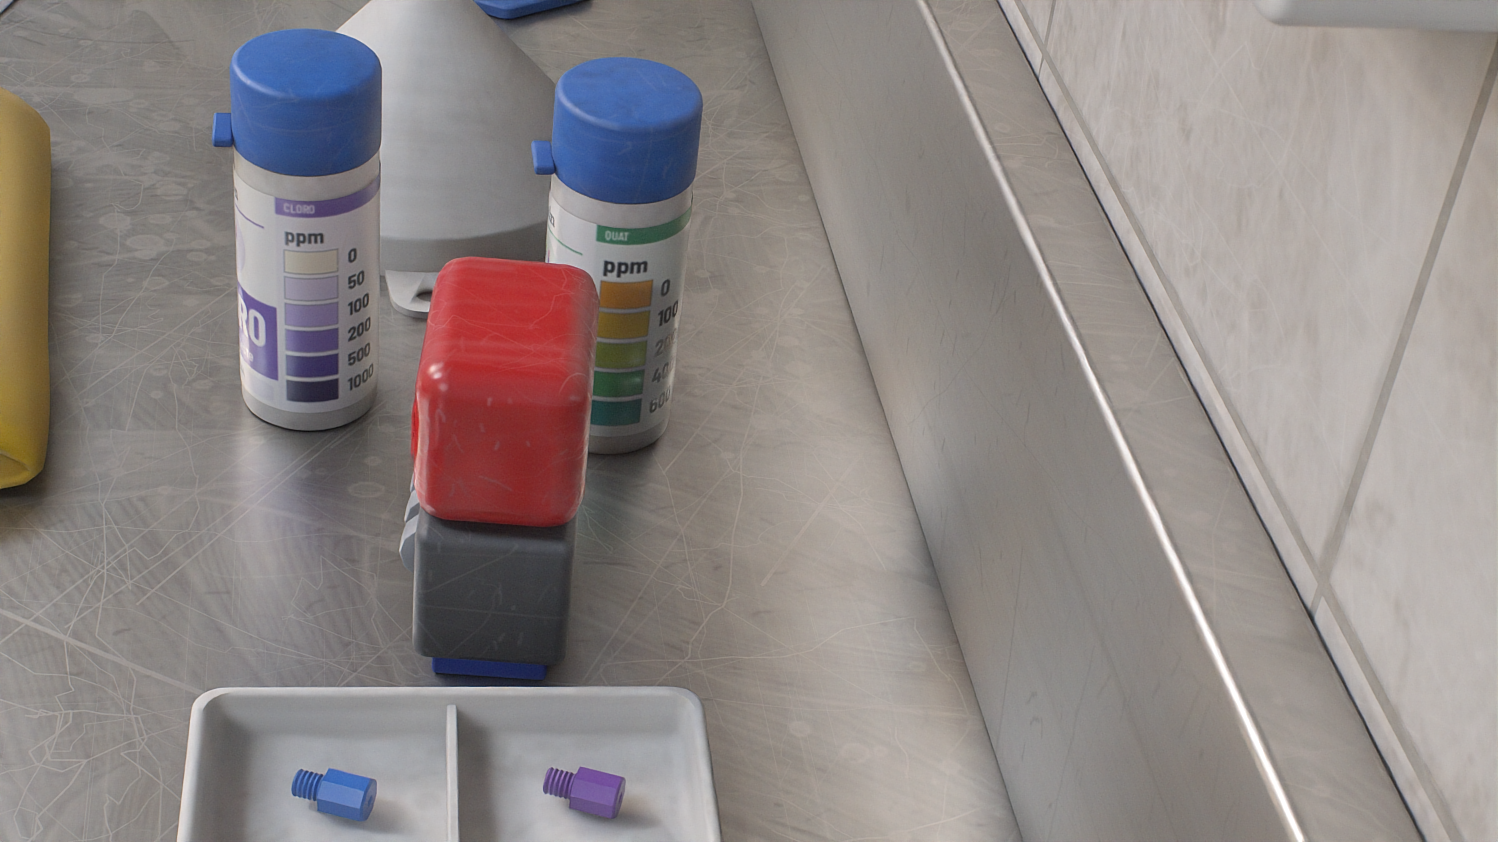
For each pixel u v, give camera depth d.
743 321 0.600
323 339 0.528
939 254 0.519
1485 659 0.317
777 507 0.539
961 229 0.501
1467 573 0.322
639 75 0.513
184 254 0.598
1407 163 0.339
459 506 0.452
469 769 0.457
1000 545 0.474
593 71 0.512
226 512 0.517
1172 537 0.383
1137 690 0.394
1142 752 0.392
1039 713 0.448
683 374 0.578
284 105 0.491
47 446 0.529
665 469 0.546
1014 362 0.463
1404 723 0.341
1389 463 0.346
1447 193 0.328
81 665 0.473
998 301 0.474
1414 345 0.338
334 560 0.508
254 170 0.504
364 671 0.480
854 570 0.523
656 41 0.721
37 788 0.445
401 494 0.528
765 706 0.485
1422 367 0.335
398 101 0.596
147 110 0.654
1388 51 0.345
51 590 0.490
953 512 0.509
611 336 0.527
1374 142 0.349
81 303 0.575
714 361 0.584
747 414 0.567
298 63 0.501
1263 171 0.391
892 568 0.525
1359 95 0.354
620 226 0.510
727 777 0.467
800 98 0.670
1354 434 0.357
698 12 0.740
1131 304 0.439
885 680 0.495
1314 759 0.343
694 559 0.521
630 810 0.453
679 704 0.463
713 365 0.583
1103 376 0.418
